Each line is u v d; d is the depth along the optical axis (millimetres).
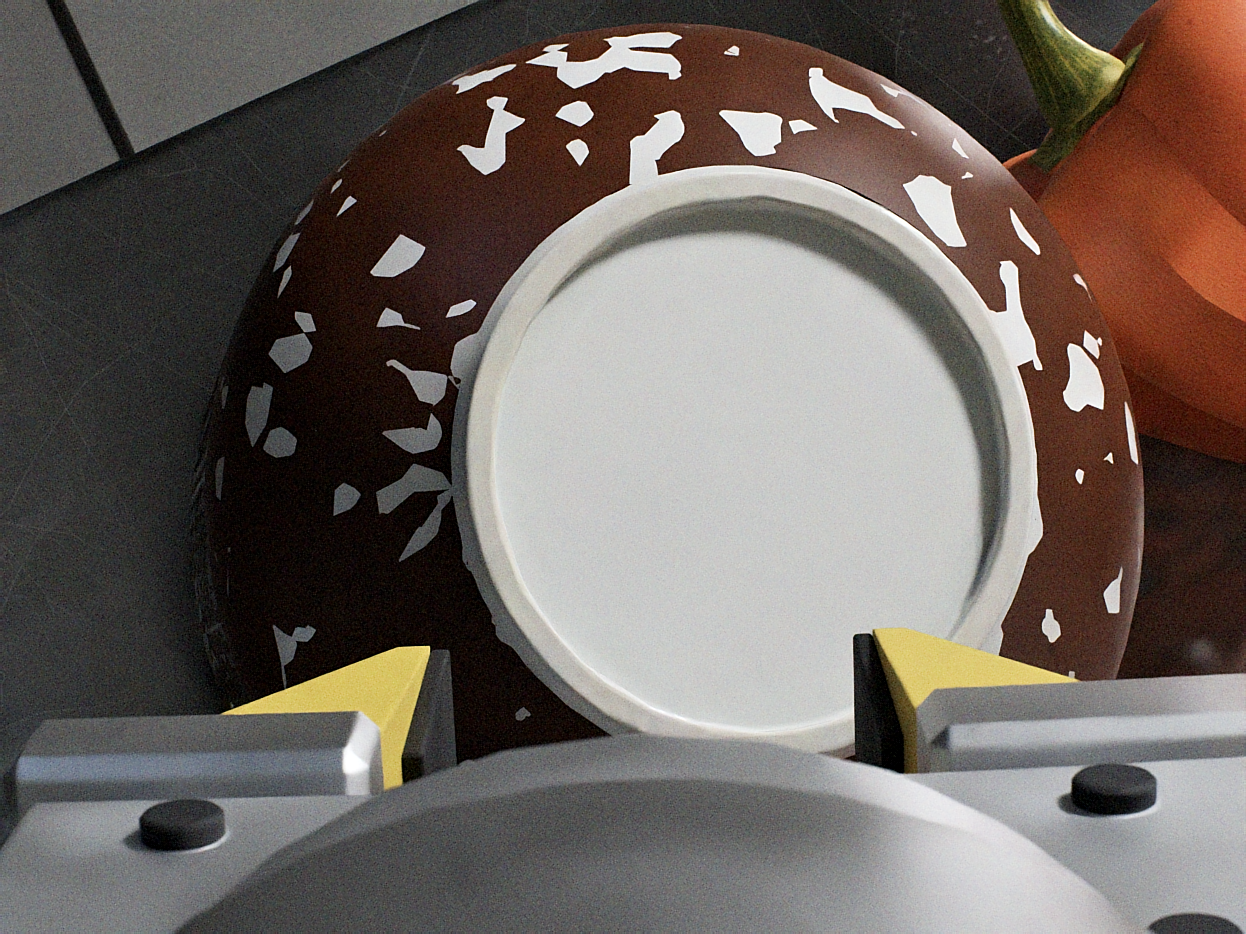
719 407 296
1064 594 308
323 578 295
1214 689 194
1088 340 322
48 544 393
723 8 430
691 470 294
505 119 307
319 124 412
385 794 133
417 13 1350
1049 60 399
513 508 289
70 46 1307
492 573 285
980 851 116
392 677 235
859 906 104
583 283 294
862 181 304
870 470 299
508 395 290
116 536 396
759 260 299
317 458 296
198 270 404
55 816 178
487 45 420
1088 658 316
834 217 299
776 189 298
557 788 117
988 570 298
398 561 290
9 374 395
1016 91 440
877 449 299
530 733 289
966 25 440
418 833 115
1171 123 374
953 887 110
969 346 303
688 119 305
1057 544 306
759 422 297
